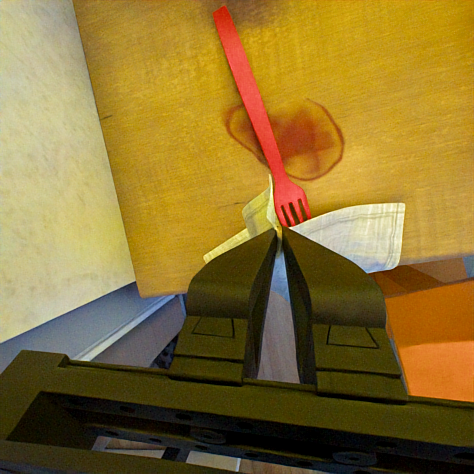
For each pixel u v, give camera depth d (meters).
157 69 0.228
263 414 0.055
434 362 0.359
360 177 0.205
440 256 0.201
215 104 0.222
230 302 0.073
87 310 0.226
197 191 0.234
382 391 0.056
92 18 0.235
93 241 0.214
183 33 0.220
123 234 0.253
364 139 0.201
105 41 0.235
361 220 0.187
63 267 0.182
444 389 0.361
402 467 0.064
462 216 0.194
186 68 0.223
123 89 0.237
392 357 0.061
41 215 0.173
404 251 0.205
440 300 0.348
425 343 0.359
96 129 0.240
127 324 0.285
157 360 1.283
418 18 0.185
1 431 0.057
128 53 0.232
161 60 0.226
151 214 0.247
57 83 0.205
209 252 0.238
